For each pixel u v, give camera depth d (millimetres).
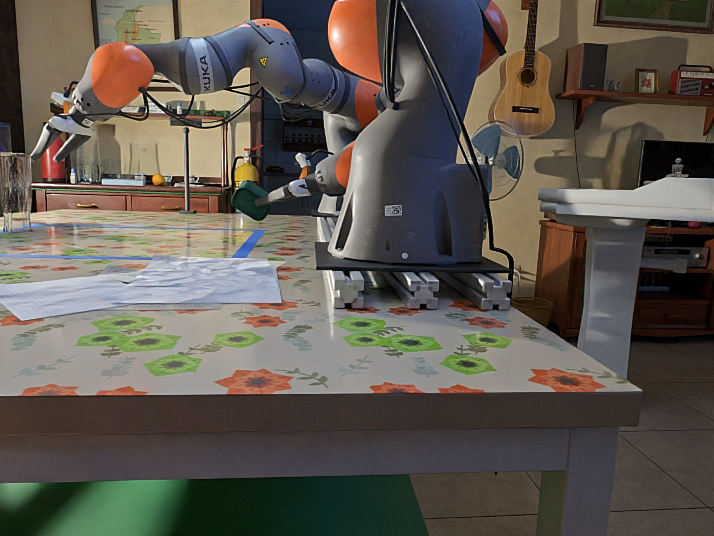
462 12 751
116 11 2790
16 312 619
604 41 3111
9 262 940
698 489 1557
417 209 783
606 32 3104
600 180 3252
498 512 1415
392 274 861
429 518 1382
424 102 771
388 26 751
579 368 498
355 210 815
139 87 1272
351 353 518
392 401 427
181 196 2615
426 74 766
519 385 451
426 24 747
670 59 3173
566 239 2885
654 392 2282
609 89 3060
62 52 2806
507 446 455
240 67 1412
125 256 1049
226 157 2944
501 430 452
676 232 2865
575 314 2896
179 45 1296
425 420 432
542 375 476
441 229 808
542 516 510
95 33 2788
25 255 1018
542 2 3035
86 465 421
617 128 3208
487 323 645
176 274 865
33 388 411
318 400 420
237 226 1717
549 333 611
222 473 433
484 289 706
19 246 1131
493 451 454
